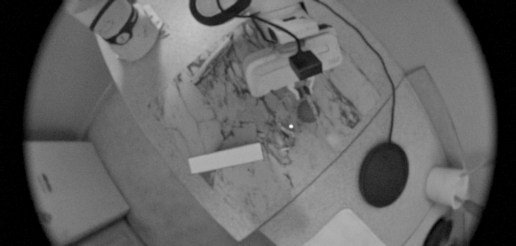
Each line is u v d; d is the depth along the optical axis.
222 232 1.336
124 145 1.354
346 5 0.464
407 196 0.445
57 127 0.906
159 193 1.343
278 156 0.447
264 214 0.443
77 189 0.825
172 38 0.457
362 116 0.451
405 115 0.454
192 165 0.271
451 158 0.409
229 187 0.443
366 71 0.457
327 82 0.453
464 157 0.348
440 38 0.247
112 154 1.350
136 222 1.330
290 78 0.355
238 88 0.452
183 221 1.336
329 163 0.448
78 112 1.103
